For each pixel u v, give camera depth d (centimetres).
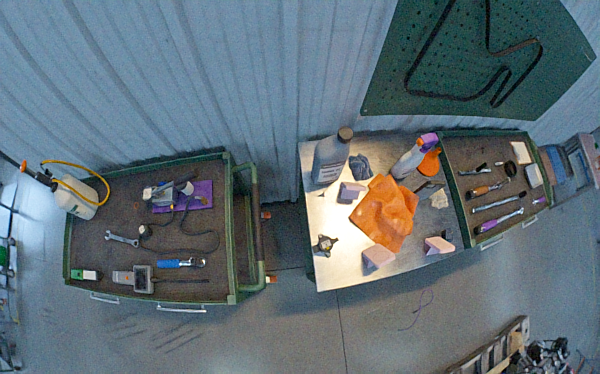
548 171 116.9
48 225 137.8
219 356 121.1
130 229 67.5
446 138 88.1
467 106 72.4
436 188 64.0
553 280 135.2
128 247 64.9
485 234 71.9
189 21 37.5
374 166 78.6
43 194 150.3
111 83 42.0
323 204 72.8
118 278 57.1
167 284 61.8
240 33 44.0
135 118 57.0
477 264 149.5
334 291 143.3
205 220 71.0
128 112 56.1
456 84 60.6
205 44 44.3
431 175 77.0
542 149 126.9
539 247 152.6
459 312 134.8
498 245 155.4
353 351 126.9
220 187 75.6
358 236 69.2
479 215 74.9
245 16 39.8
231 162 78.4
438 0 34.0
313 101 70.0
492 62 49.4
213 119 67.5
